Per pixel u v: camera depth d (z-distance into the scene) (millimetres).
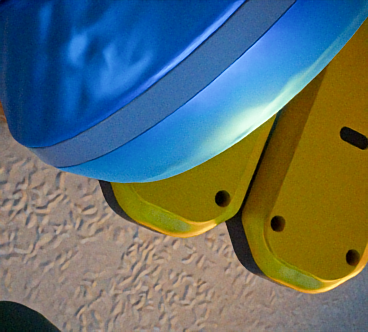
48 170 668
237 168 343
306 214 354
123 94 192
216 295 762
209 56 186
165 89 191
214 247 757
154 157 210
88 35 195
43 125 214
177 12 184
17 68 218
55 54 202
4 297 657
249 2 182
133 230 712
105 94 195
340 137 359
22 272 663
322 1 189
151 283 725
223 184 341
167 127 198
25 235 662
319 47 197
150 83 190
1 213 650
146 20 187
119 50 191
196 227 341
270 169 354
